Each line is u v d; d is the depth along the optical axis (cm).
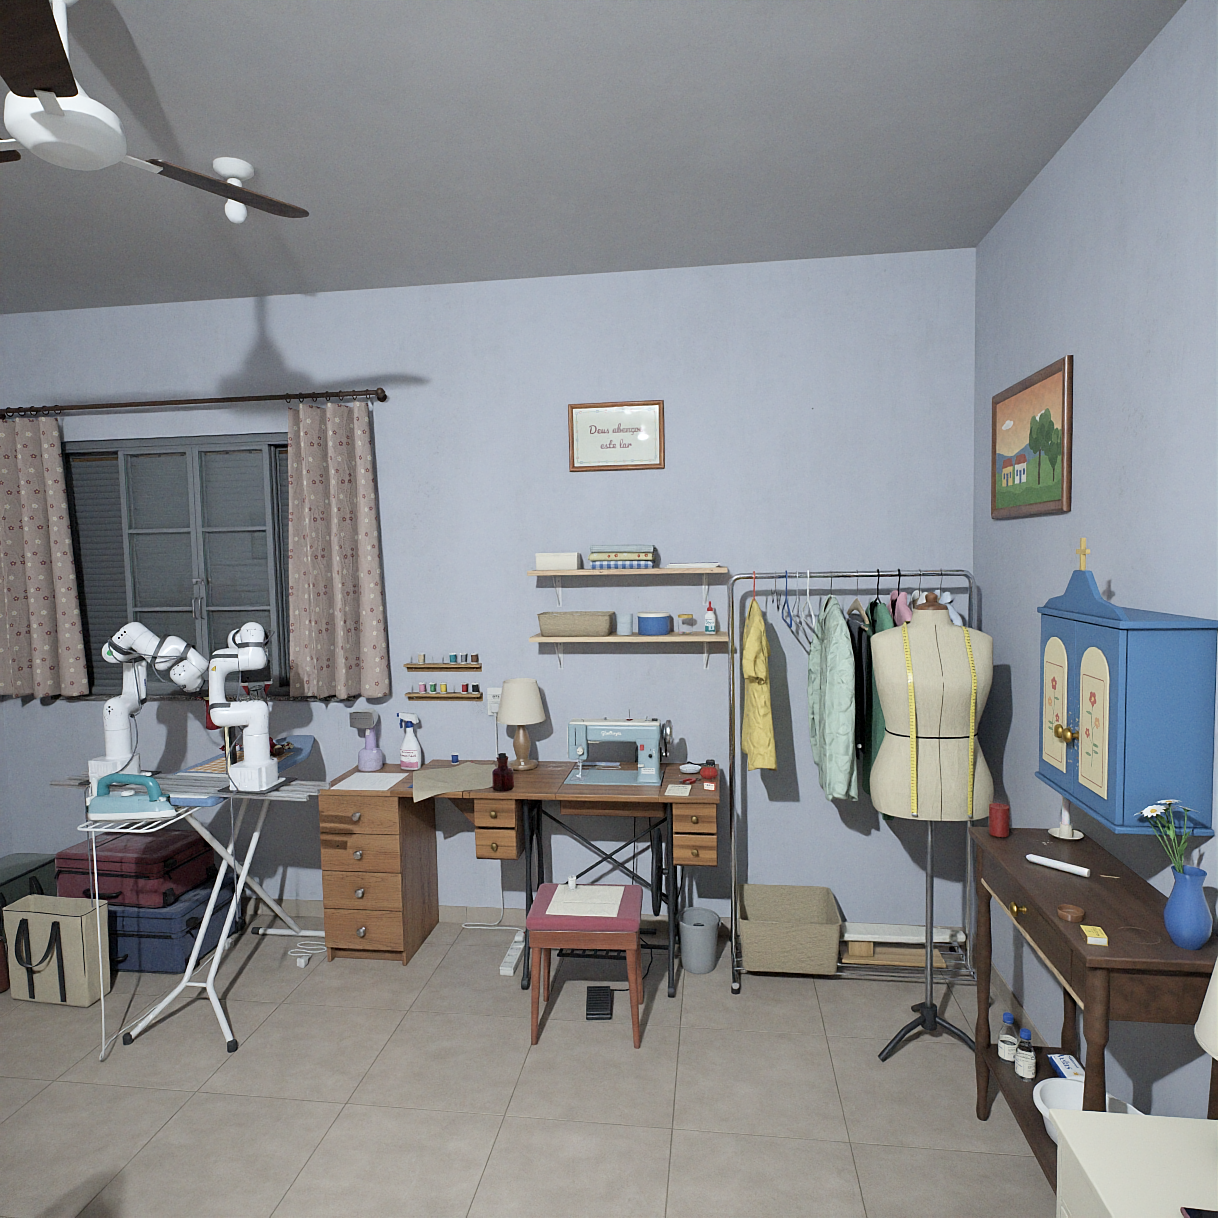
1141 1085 194.7
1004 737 285.5
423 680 353.0
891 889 331.6
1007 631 281.4
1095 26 178.9
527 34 177.6
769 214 276.0
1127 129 196.0
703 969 309.4
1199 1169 132.4
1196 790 165.3
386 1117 234.4
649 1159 216.1
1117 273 201.7
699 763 330.5
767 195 261.1
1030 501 255.7
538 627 344.4
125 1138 228.1
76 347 364.7
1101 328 210.4
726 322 325.2
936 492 318.7
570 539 339.9
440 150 227.7
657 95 202.5
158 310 358.1
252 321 352.5
